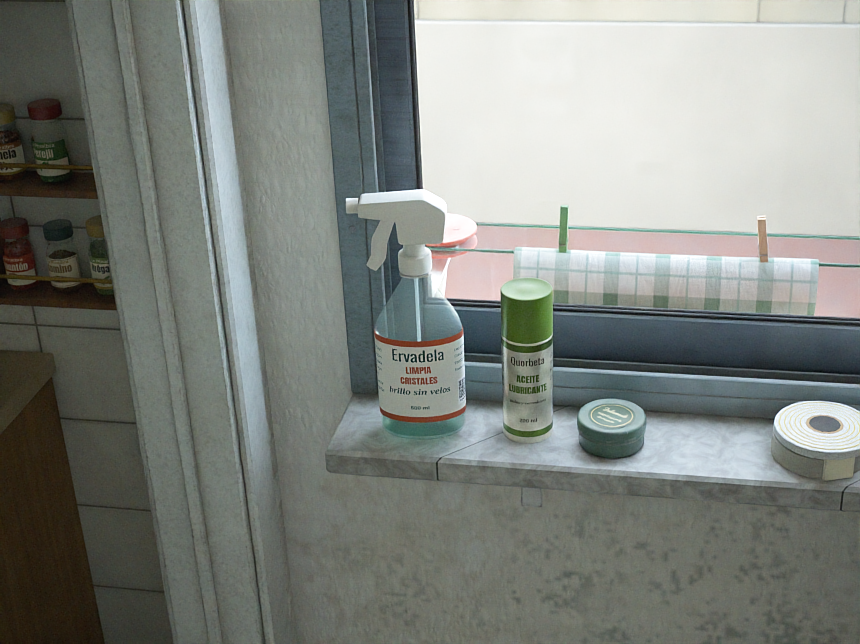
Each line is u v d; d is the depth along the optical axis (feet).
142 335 4.560
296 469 5.210
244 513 4.839
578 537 5.102
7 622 5.954
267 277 4.839
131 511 6.546
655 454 4.511
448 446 4.609
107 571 6.757
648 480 4.420
